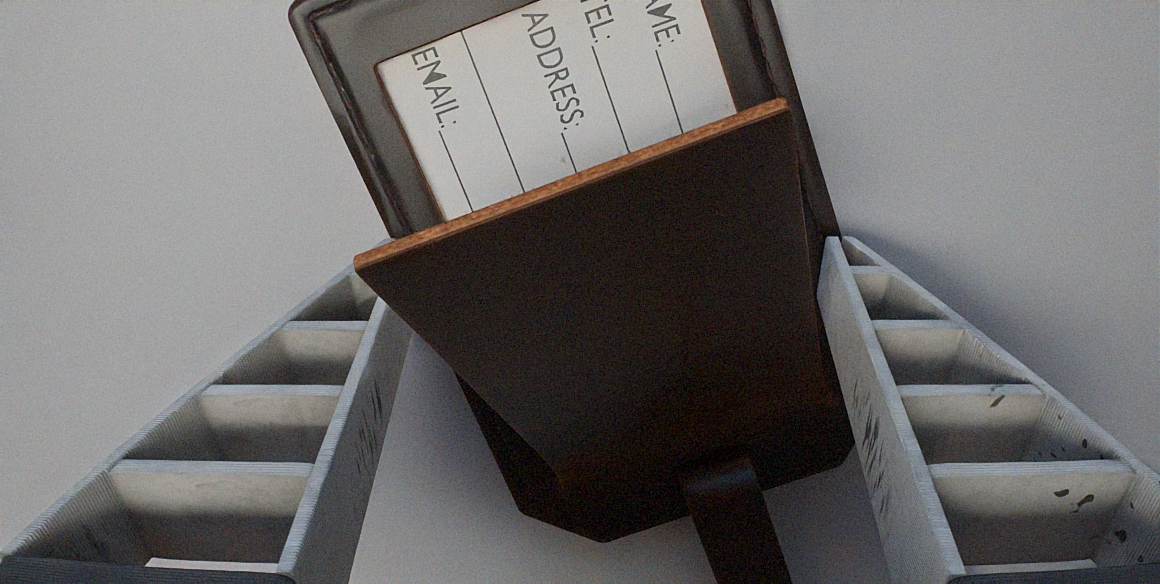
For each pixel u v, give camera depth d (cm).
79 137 14.9
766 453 16.7
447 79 14.6
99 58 14.5
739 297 12.9
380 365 12.8
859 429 12.6
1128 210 15.9
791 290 13.1
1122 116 15.3
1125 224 16.0
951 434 11.8
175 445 11.5
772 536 16.7
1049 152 15.5
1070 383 17.1
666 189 10.3
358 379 11.8
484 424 16.3
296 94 14.8
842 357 13.5
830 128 15.3
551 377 13.5
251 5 14.3
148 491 10.7
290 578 9.3
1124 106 15.3
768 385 15.7
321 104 14.9
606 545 18.0
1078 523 10.8
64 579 9.1
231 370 12.1
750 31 14.2
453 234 10.0
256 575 9.3
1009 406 11.5
